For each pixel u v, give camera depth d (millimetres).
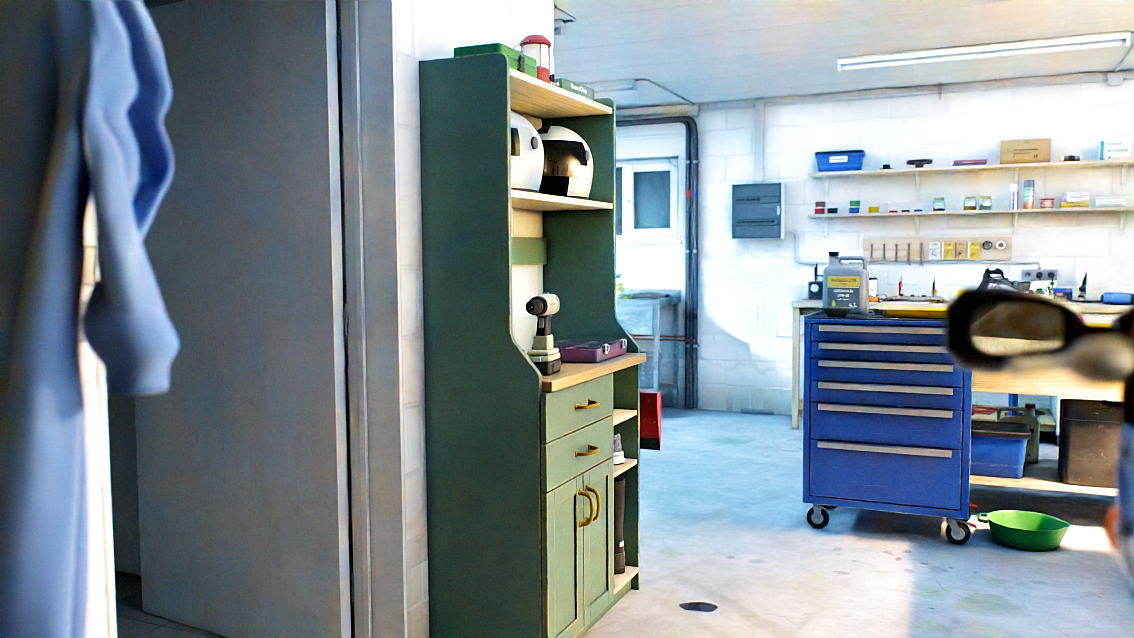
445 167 2625
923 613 3111
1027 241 6234
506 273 2565
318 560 2705
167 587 3080
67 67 1068
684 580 3443
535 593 2593
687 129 7112
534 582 2592
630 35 4914
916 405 3822
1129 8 4442
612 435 3013
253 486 2830
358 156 2581
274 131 2686
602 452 2935
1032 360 706
